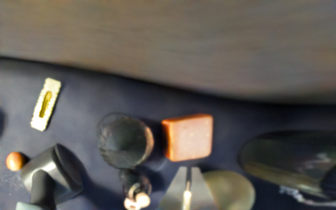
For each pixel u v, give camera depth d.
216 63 0.133
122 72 0.241
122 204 0.341
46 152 0.299
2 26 0.141
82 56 0.198
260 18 0.083
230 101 0.246
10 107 0.310
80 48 0.167
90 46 0.155
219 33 0.094
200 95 0.250
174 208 0.162
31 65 0.278
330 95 0.204
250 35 0.095
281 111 0.242
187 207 0.303
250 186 0.281
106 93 0.275
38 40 0.165
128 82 0.262
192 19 0.085
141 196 0.223
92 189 0.341
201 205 0.155
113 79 0.265
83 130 0.303
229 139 0.264
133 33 0.110
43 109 0.300
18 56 0.265
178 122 0.239
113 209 0.349
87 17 0.101
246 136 0.259
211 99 0.249
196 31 0.095
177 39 0.106
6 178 0.366
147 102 0.268
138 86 0.262
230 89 0.204
